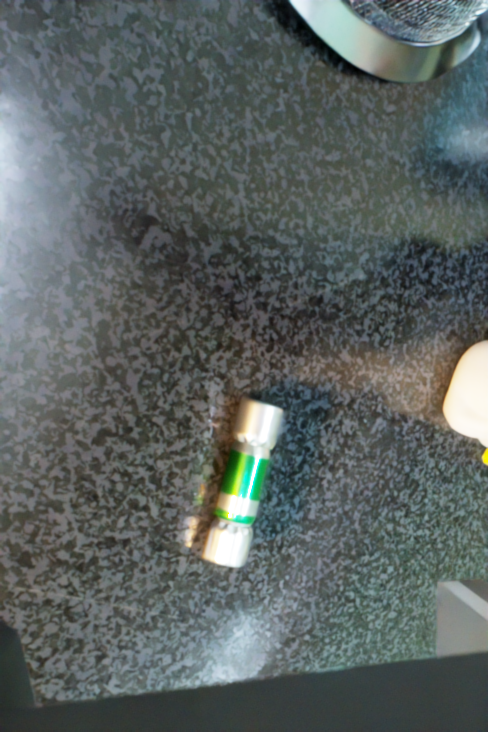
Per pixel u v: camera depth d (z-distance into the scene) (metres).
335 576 0.279
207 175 0.187
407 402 0.276
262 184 0.199
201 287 0.196
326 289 0.228
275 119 0.196
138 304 0.185
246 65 0.185
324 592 0.278
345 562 0.281
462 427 0.285
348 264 0.232
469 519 0.337
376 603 0.305
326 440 0.251
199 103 0.179
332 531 0.269
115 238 0.175
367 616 0.304
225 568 0.237
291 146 0.202
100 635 0.210
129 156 0.171
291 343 0.225
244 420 0.212
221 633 0.245
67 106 0.158
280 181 0.203
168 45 0.169
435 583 0.334
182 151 0.180
